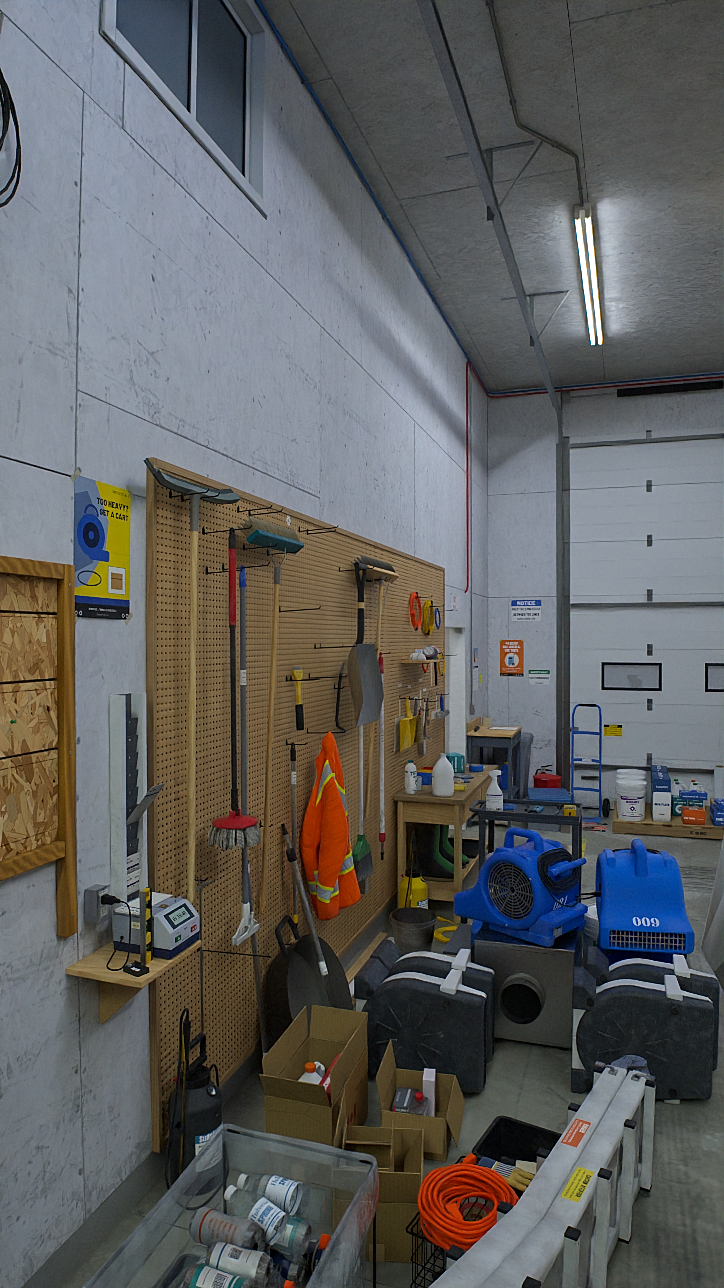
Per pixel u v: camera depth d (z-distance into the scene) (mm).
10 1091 2031
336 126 4309
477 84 3960
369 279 4953
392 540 5435
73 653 2238
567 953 3535
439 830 5649
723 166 4632
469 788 5585
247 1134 1768
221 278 3130
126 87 2504
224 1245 1444
